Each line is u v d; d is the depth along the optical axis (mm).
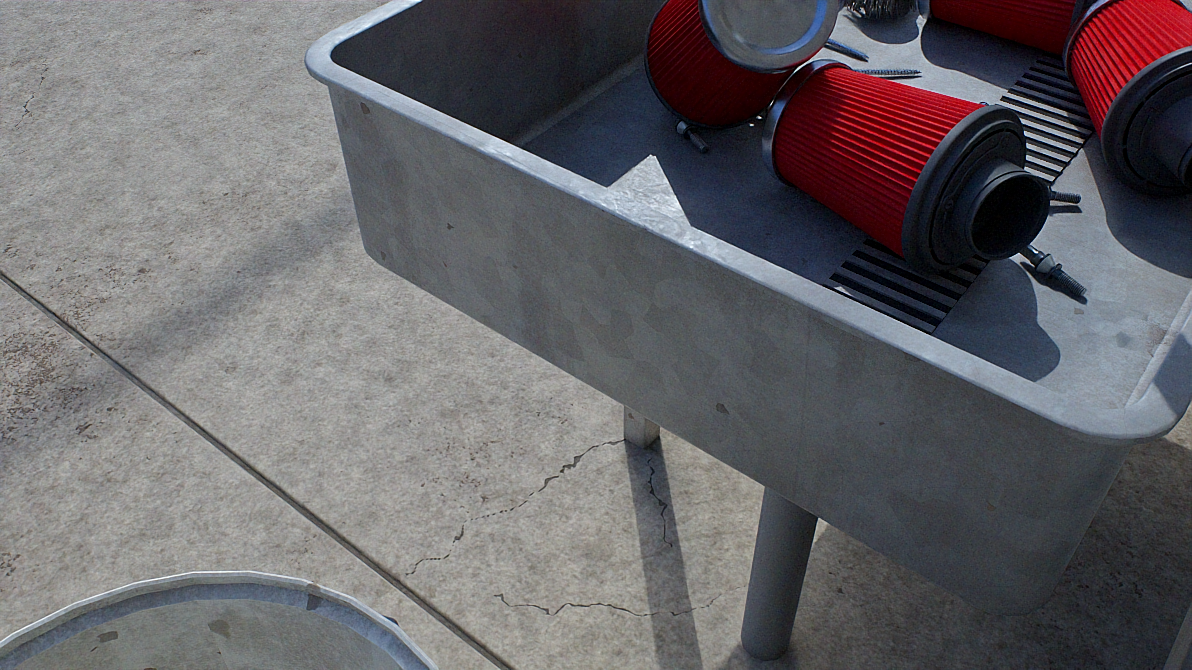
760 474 429
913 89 518
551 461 870
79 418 914
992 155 486
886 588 776
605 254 412
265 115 1278
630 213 381
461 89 565
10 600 780
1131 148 550
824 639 746
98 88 1332
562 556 801
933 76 675
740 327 385
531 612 765
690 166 604
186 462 875
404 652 446
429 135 445
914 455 363
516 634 752
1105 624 751
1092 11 610
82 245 1094
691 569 790
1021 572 365
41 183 1179
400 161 471
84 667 471
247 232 1106
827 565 791
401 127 455
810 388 379
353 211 1130
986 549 367
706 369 412
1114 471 328
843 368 362
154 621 473
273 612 473
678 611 764
